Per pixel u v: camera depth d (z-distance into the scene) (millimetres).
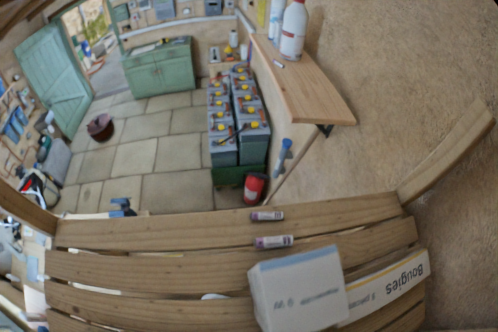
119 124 2514
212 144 1498
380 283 177
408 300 190
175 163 2178
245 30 1799
